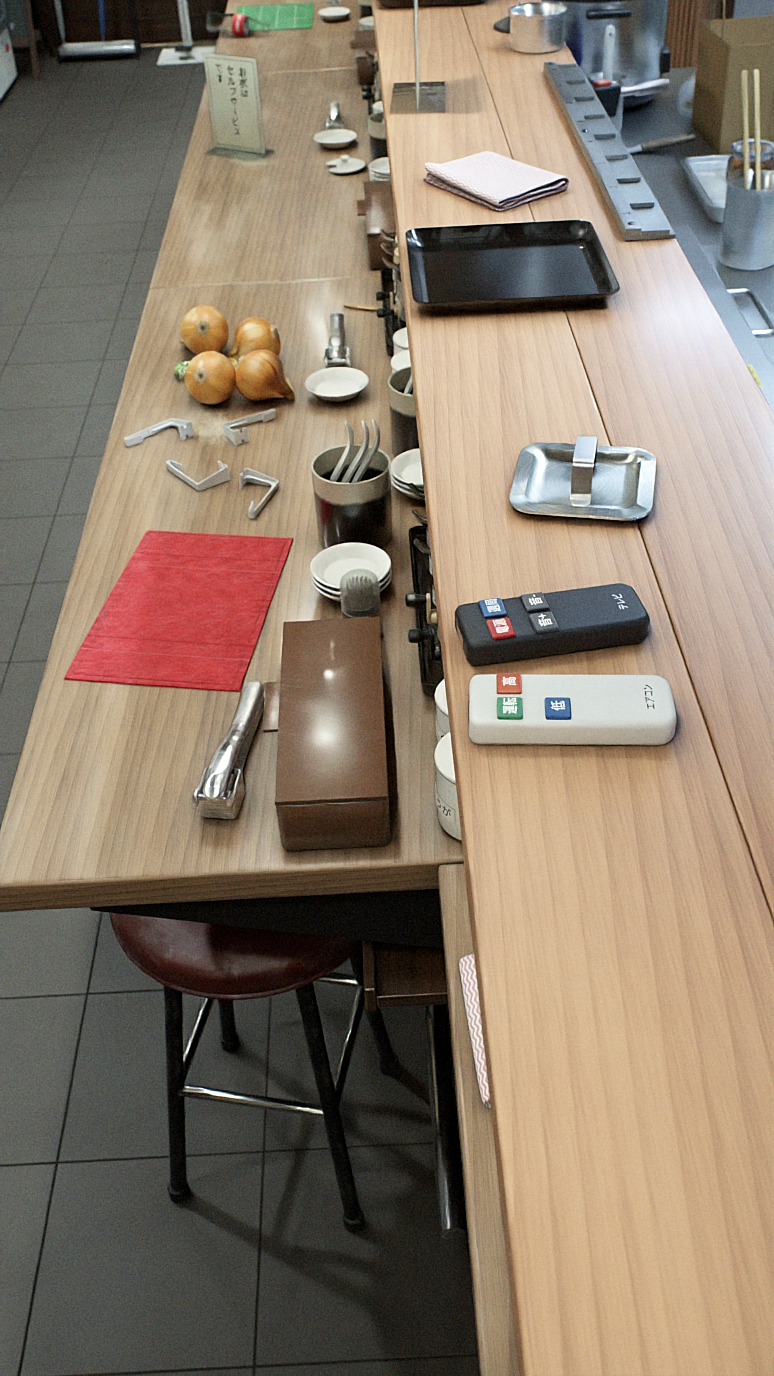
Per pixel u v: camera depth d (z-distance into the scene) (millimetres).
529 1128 529
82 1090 1969
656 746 704
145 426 1790
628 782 683
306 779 1134
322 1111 1655
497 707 704
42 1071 1998
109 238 4768
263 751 1260
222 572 1500
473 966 1029
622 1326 466
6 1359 1665
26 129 5882
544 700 708
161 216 4927
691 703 730
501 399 1024
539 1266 484
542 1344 462
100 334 4112
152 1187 1841
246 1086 1963
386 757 1238
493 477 931
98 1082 1979
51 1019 2073
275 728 1189
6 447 3558
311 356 1941
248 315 2067
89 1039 2040
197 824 1186
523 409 1010
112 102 6169
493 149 1508
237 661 1369
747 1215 496
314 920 1223
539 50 1827
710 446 953
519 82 1722
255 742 1271
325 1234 1777
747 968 586
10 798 1224
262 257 2256
